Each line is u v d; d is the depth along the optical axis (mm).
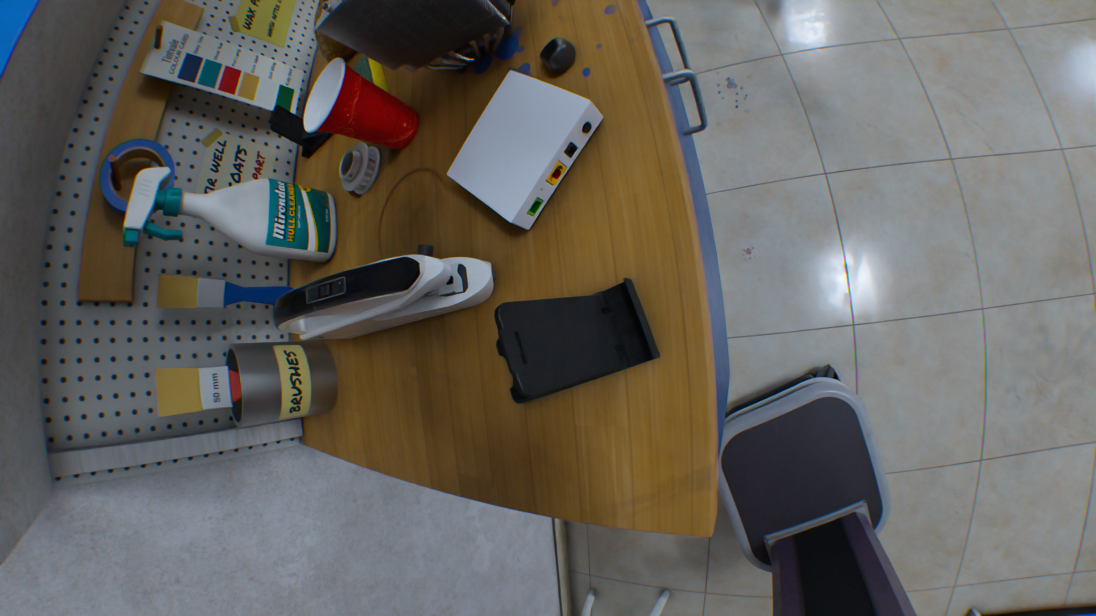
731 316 968
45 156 155
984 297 537
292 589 444
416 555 689
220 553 363
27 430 142
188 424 368
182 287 313
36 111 117
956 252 586
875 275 737
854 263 770
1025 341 453
